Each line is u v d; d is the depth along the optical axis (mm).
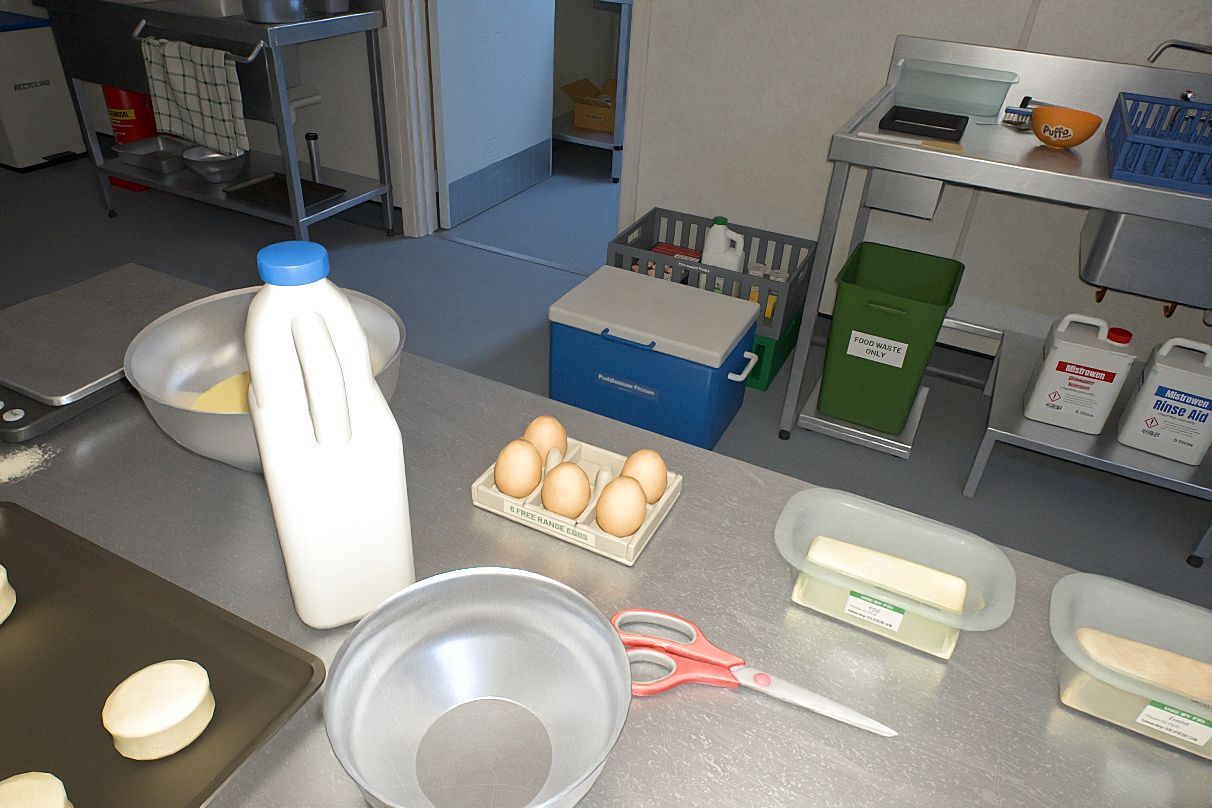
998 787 535
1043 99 2279
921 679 604
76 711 542
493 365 2693
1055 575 705
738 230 2836
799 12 2469
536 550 695
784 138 2666
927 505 2205
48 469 749
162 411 672
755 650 618
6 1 4040
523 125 3948
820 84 2539
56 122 4009
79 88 3269
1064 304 2524
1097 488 2310
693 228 2962
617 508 677
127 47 3010
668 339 2180
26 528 669
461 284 3191
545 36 3897
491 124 3702
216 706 551
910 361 2227
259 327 533
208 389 809
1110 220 1862
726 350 2162
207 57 2715
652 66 2748
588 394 2386
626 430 851
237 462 702
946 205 2541
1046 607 672
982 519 2168
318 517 548
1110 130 2049
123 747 507
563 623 557
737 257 2565
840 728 565
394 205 3543
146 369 741
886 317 2194
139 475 749
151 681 522
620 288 2424
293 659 568
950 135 1981
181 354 793
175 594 607
